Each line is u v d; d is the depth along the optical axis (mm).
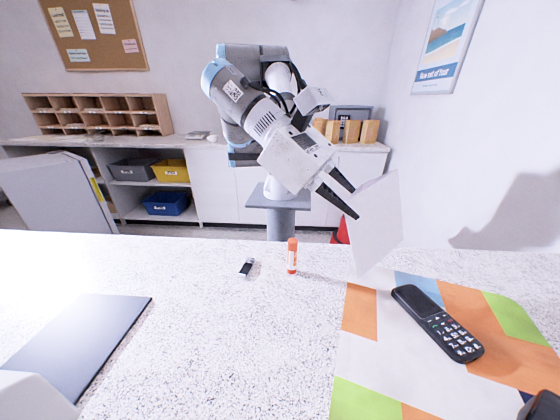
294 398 265
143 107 2274
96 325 343
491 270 465
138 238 567
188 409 255
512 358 305
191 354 310
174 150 2503
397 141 1732
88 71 2177
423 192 1361
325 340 329
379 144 1878
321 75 2064
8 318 360
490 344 323
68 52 2096
